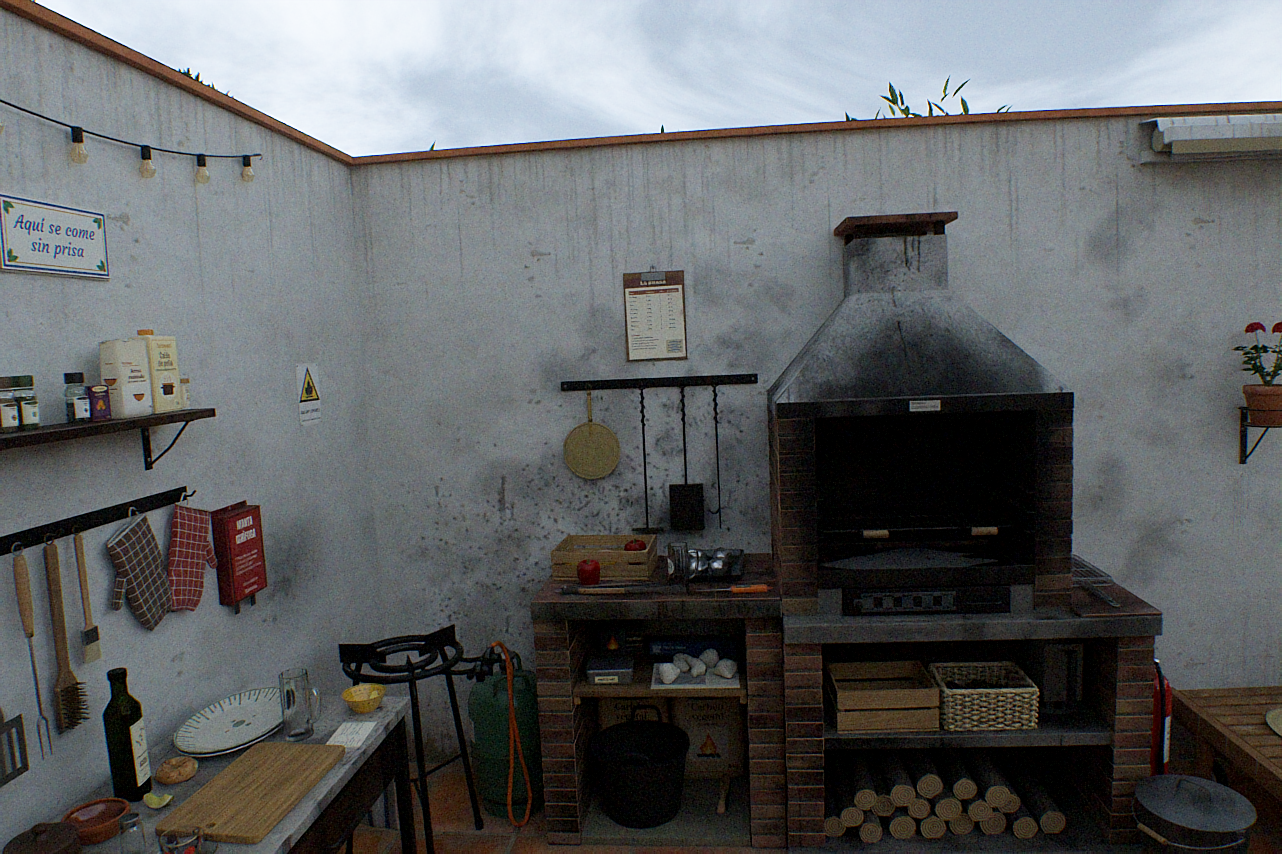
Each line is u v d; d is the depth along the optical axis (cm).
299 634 263.4
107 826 148.5
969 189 291.0
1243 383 287.8
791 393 251.0
